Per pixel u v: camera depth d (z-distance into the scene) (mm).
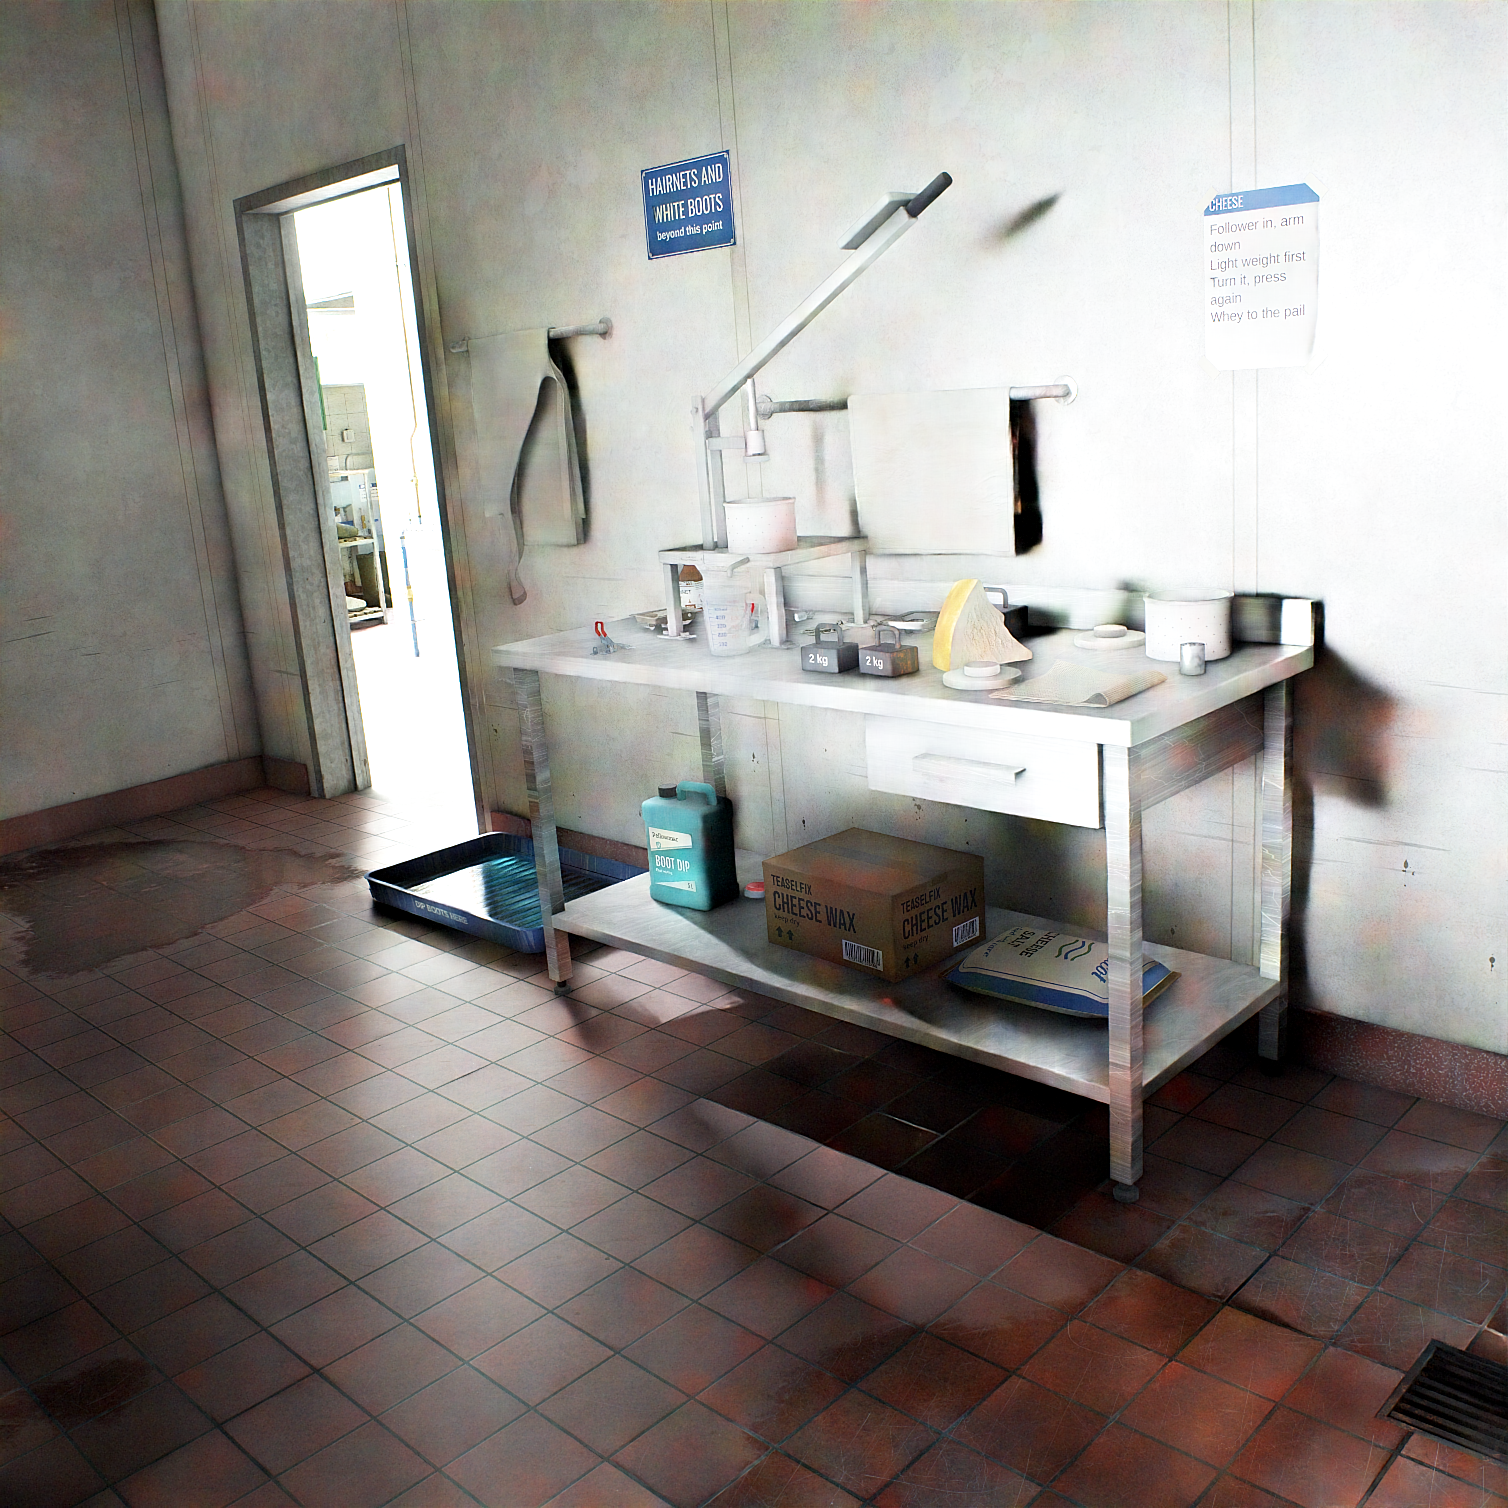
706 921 3200
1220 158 2476
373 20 4037
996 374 2894
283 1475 1874
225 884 4367
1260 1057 2804
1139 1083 2316
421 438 7764
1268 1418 1840
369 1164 2664
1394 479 2399
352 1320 2200
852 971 2869
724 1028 3127
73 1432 1978
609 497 3793
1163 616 2482
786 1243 2322
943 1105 2724
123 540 5036
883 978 2817
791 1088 2837
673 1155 2620
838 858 2986
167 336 5058
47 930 4071
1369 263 2345
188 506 5191
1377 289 2346
